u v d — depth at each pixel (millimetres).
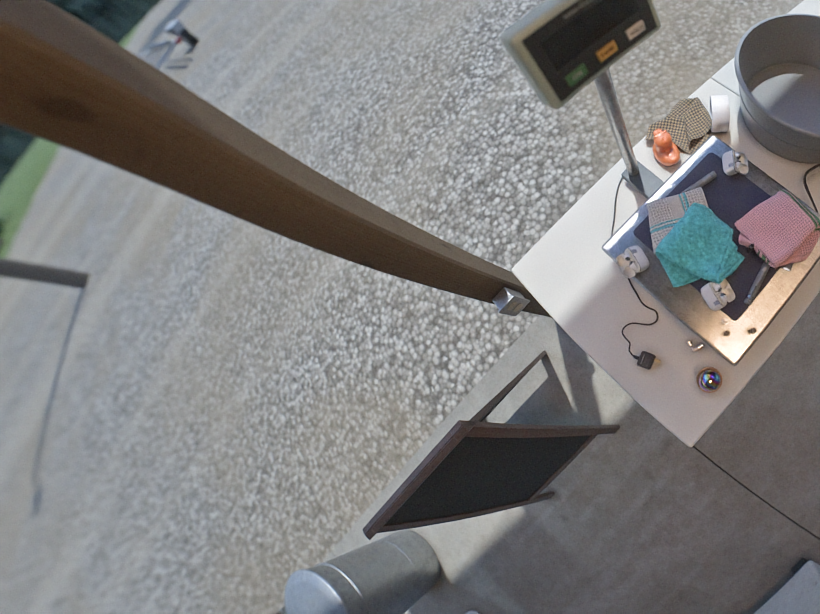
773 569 1145
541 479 1097
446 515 737
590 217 967
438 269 690
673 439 1384
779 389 1460
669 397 801
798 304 880
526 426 844
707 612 1063
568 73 496
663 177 1010
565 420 1405
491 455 776
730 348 765
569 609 1047
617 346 845
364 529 501
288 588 522
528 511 1235
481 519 1199
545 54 454
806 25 1018
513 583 1081
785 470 1325
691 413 786
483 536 1165
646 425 1406
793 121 1068
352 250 468
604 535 1210
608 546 1190
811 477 1308
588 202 983
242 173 252
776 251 798
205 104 209
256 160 268
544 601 1055
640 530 1225
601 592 1095
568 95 516
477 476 770
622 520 1241
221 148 217
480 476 782
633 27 532
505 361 1493
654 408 791
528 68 450
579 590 1093
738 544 1199
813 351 1518
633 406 1436
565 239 944
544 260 923
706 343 774
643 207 886
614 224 960
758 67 1118
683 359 834
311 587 543
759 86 1117
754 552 1182
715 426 1405
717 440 1382
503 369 1479
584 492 1285
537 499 1161
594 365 1499
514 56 441
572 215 969
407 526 609
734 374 820
